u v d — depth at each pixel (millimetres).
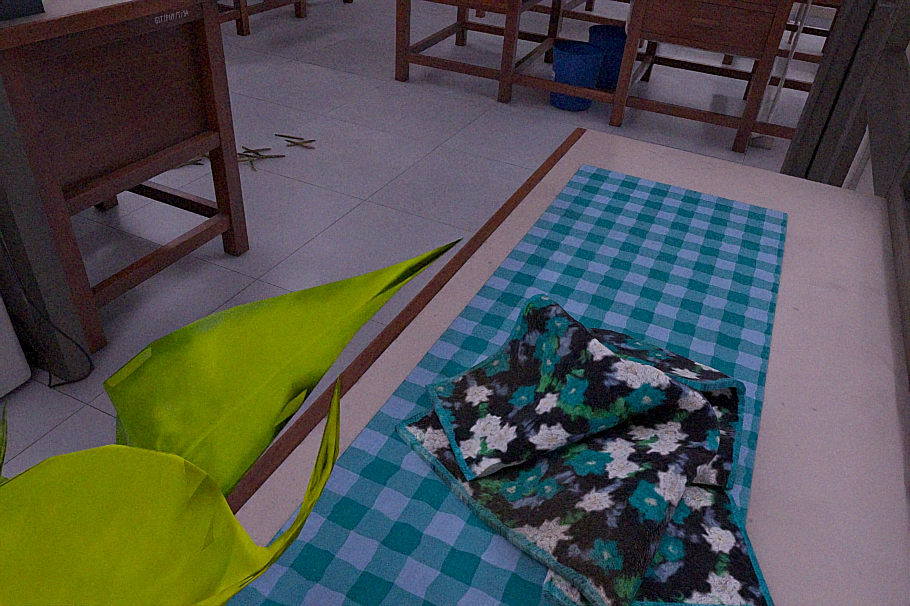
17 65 1309
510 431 325
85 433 1489
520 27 4687
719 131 3319
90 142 1551
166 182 2463
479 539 300
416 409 362
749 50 2881
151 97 1669
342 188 2528
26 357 1641
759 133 3048
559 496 300
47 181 1440
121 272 1740
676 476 294
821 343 439
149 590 73
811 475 346
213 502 77
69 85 1462
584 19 4545
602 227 543
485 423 339
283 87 3362
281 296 114
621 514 283
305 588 275
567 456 320
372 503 311
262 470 323
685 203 589
